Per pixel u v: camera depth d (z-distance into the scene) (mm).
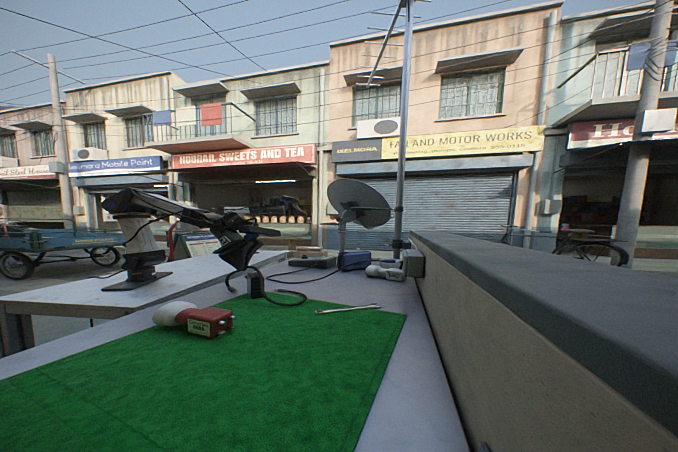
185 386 242
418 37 3879
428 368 279
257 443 181
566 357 95
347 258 815
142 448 176
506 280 150
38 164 6243
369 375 262
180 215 549
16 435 186
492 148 3557
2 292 1993
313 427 195
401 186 1044
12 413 207
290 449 176
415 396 234
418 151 3815
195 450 175
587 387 84
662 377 60
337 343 330
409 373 269
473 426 191
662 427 62
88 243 2568
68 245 2410
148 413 208
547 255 266
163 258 684
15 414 206
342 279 709
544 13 3447
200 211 624
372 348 318
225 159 4702
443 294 328
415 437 189
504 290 148
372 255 3825
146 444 179
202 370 268
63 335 1259
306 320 407
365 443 184
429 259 474
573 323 91
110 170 5480
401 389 244
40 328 1338
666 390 59
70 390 235
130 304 486
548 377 105
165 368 272
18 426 194
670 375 59
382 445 182
